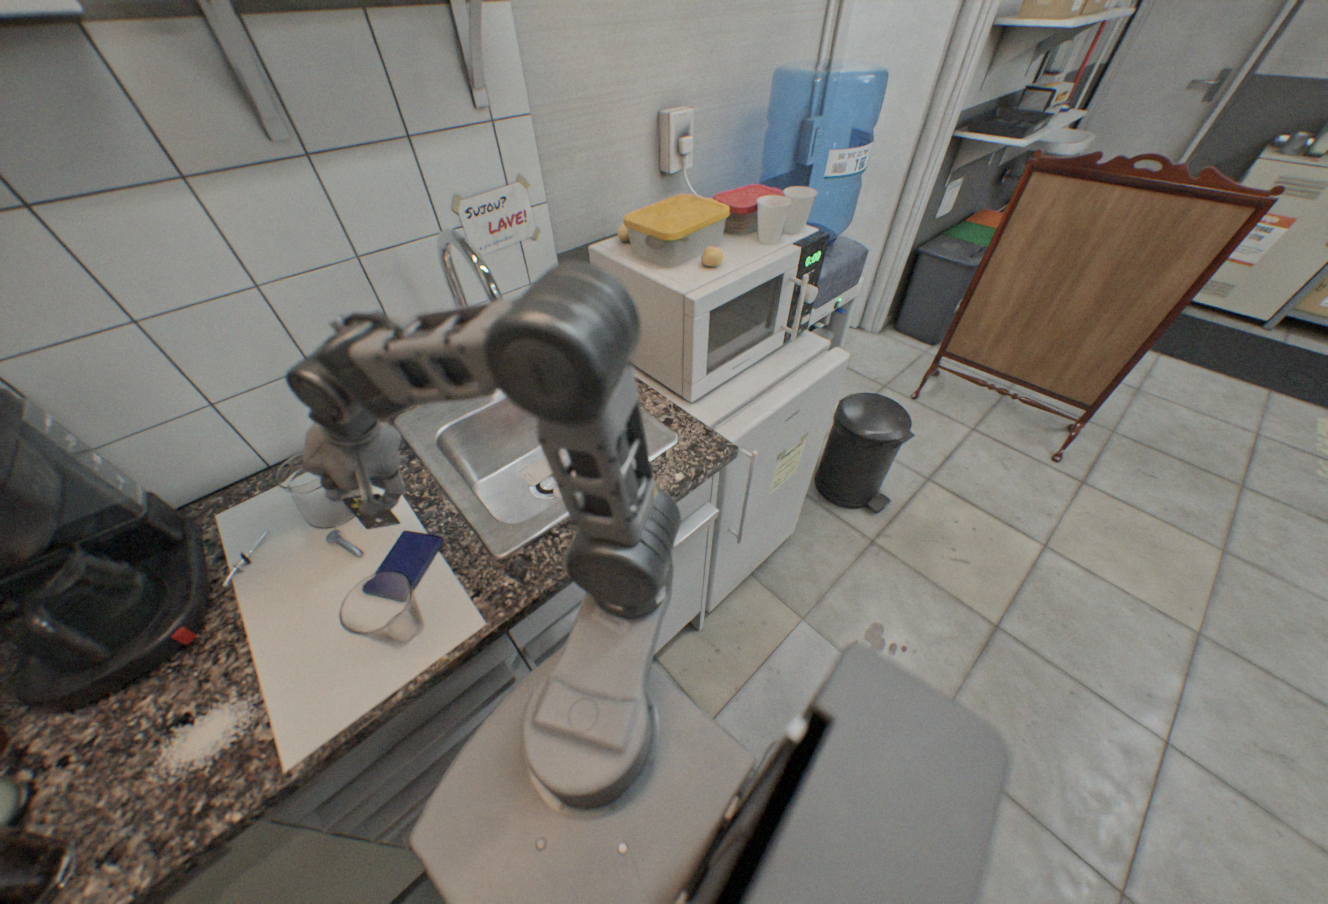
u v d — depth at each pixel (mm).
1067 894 1077
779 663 1450
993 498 1884
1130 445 2077
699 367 967
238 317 727
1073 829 1158
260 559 730
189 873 503
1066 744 1285
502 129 842
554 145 927
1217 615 1529
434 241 862
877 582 1636
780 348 1185
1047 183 1680
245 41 590
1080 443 2091
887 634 1507
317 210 725
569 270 340
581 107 924
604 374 317
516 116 849
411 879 992
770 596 1607
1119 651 1456
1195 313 2844
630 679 516
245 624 656
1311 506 1826
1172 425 2161
